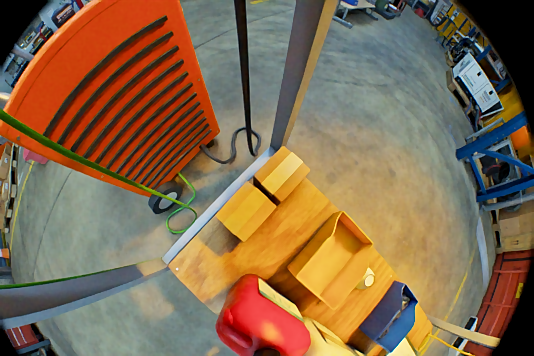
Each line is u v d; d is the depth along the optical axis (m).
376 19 1.128
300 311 0.475
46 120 0.127
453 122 0.872
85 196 0.732
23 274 0.574
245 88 0.286
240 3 0.122
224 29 0.954
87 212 0.717
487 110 0.602
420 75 0.953
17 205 0.706
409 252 0.689
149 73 0.259
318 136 0.786
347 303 0.476
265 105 0.812
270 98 0.821
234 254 0.507
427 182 0.756
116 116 0.264
